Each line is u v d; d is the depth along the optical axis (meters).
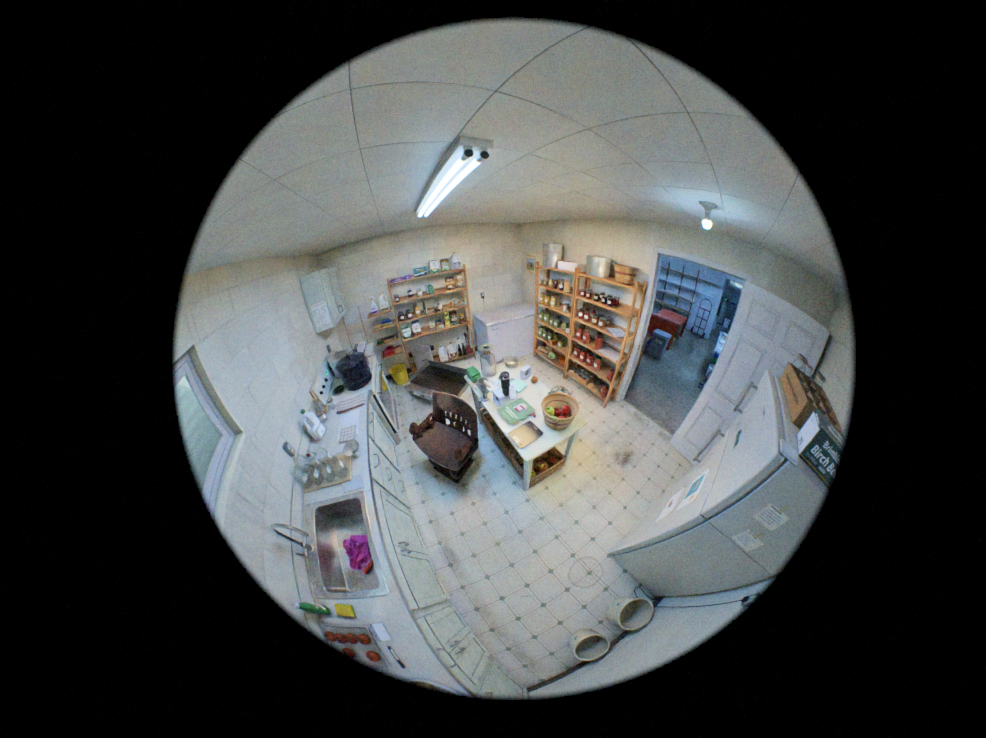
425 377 2.861
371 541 0.560
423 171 0.581
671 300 5.212
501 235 3.120
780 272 0.510
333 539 0.558
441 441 1.742
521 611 0.687
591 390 2.677
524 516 1.450
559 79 0.118
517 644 0.404
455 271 2.759
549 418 1.347
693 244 1.182
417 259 2.604
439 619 0.414
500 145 0.450
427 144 0.367
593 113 0.221
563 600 0.747
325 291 1.521
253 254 0.416
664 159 0.336
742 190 0.225
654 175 0.494
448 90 0.142
